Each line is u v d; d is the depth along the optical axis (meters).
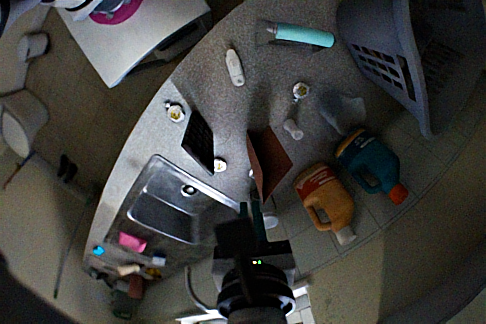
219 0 0.829
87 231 1.330
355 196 0.527
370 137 0.465
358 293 0.356
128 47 0.361
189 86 0.390
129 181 0.527
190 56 0.346
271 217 0.527
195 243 0.809
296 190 0.613
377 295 0.313
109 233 0.685
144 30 0.344
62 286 0.756
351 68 0.405
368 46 0.265
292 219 0.669
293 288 0.475
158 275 1.030
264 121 0.480
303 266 0.526
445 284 0.154
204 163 0.326
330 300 0.399
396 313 0.233
